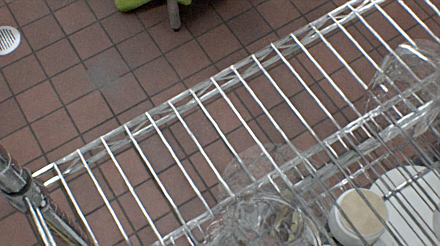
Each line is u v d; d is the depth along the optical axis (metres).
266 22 2.298
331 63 2.200
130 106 2.125
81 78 2.187
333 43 2.244
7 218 1.929
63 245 1.882
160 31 2.286
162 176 1.991
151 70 2.199
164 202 1.946
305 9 2.325
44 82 2.182
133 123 0.505
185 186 1.972
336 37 2.257
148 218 0.459
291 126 2.074
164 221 1.914
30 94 2.157
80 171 2.005
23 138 2.070
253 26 2.289
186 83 2.168
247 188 0.894
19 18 2.329
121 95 2.148
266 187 1.965
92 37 2.277
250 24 2.294
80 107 2.127
